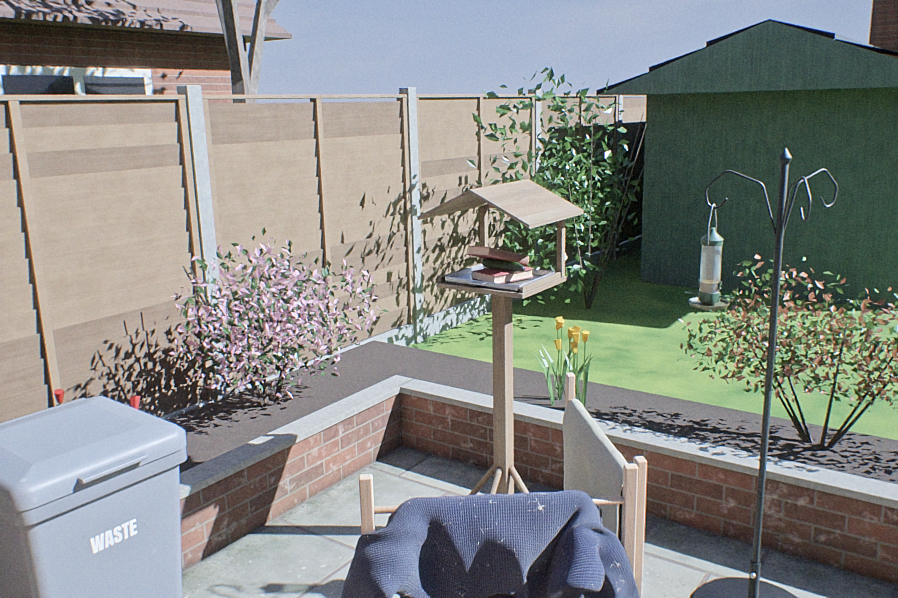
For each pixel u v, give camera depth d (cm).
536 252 731.8
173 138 404.9
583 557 160.1
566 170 583.9
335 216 509.8
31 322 354.9
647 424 383.1
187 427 392.9
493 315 304.7
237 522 325.0
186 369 427.2
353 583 162.7
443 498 166.1
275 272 394.0
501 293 283.6
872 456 343.1
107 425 219.2
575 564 159.8
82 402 238.9
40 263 352.9
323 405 417.8
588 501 166.4
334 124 499.3
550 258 764.1
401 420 410.3
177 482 223.4
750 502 310.9
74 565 202.2
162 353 413.3
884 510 282.8
